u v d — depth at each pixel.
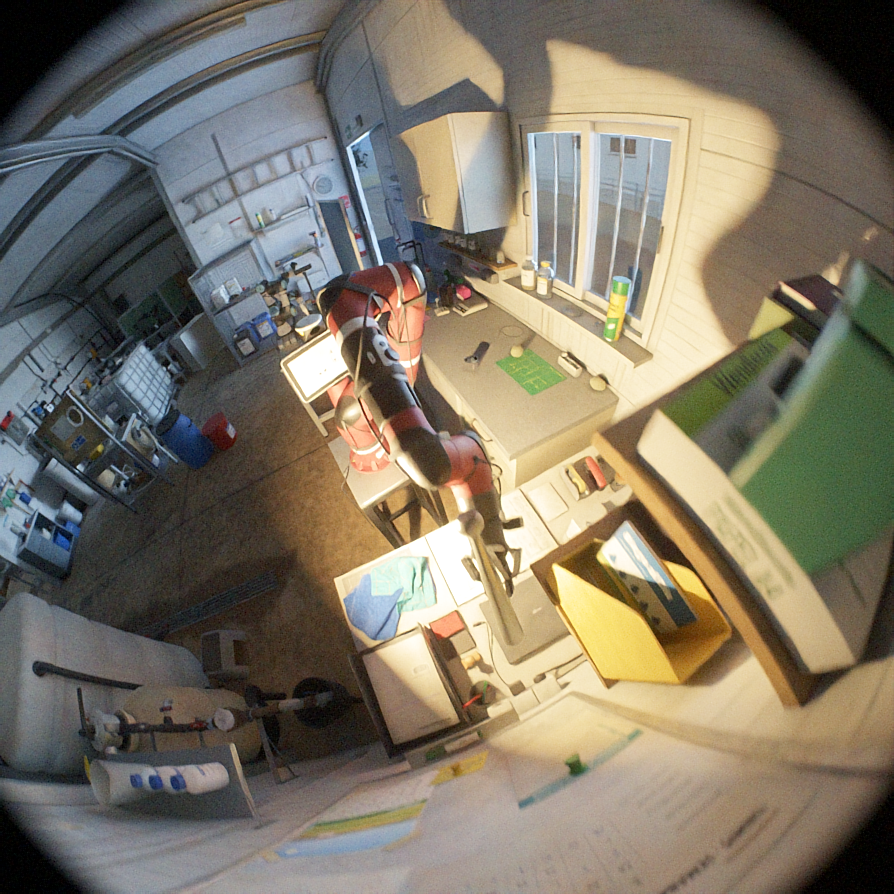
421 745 0.645
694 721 0.166
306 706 0.864
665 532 0.519
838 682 0.059
